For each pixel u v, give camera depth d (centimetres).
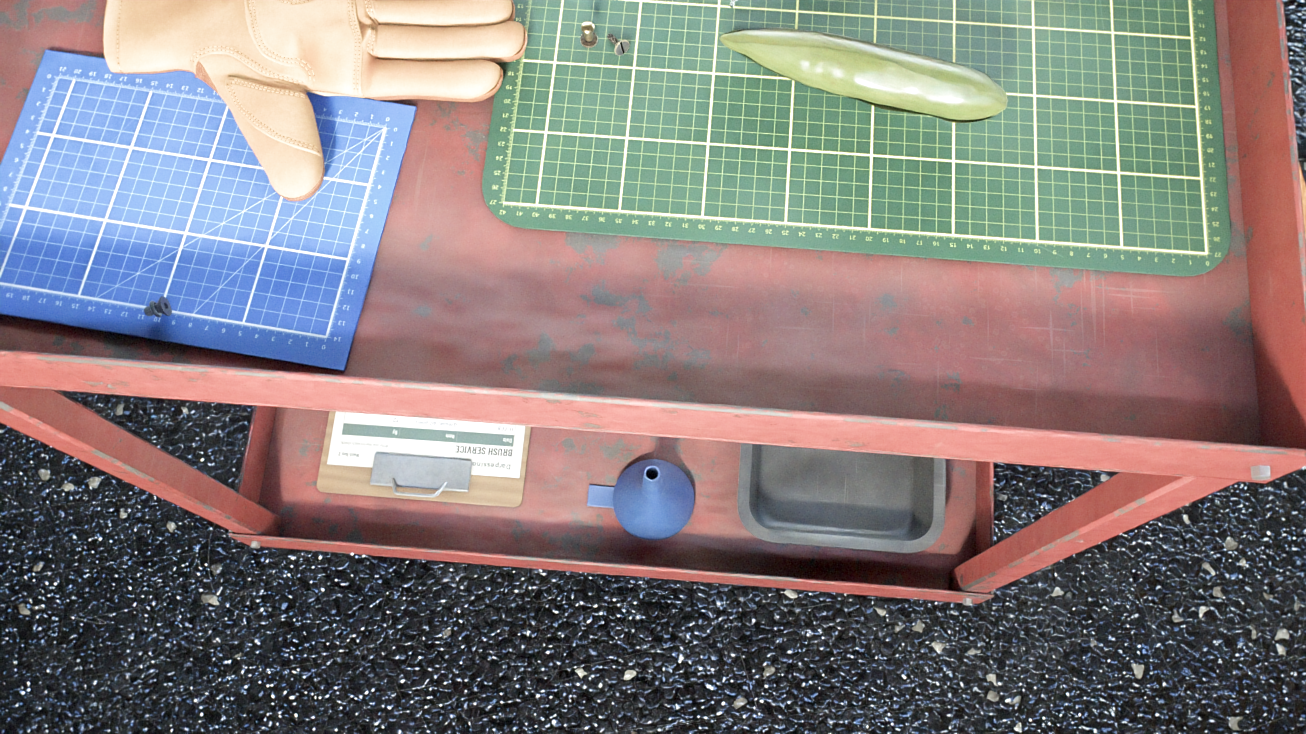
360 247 68.8
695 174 70.3
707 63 72.7
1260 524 143.4
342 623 139.8
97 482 145.2
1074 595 140.8
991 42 73.1
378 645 139.0
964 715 136.5
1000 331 67.5
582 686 137.6
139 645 139.1
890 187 70.0
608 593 140.9
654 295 68.2
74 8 74.3
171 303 67.7
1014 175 70.3
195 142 71.0
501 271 68.7
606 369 66.8
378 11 71.9
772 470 128.9
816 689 137.4
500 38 71.0
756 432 63.3
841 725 136.2
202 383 62.8
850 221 69.3
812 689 137.4
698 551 126.6
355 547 121.8
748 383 66.5
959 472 129.3
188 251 68.8
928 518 123.2
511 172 70.4
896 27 73.5
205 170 70.4
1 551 142.6
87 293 67.9
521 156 70.7
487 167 70.5
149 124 71.4
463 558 123.3
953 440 61.6
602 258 68.9
